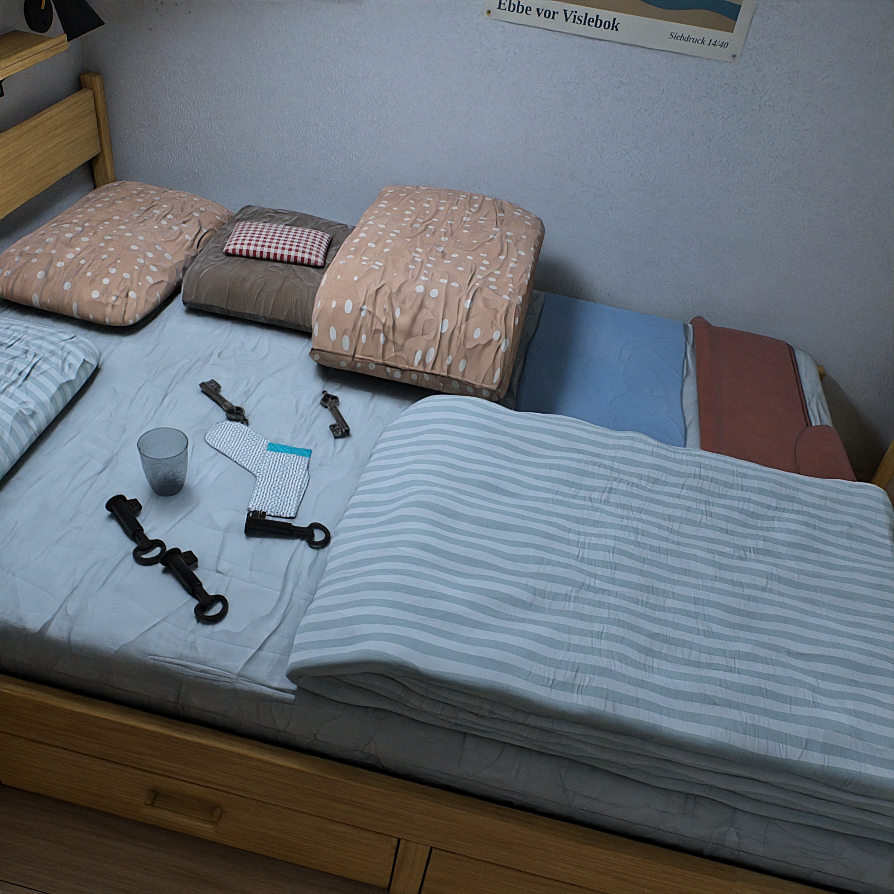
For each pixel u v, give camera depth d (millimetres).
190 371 1772
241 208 2165
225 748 1273
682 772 1153
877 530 1468
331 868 1459
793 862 1218
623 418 1846
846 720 1148
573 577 1283
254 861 1497
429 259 1802
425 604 1210
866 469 2510
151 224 1994
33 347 1581
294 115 2185
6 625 1272
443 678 1135
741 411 1911
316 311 1713
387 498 1423
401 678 1166
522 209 2063
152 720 1291
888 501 1535
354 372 1846
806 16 1821
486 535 1341
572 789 1222
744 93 1940
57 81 2121
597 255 2258
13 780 1495
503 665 1149
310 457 1617
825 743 1120
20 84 1986
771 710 1149
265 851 1470
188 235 2028
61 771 1433
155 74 2191
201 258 1936
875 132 1936
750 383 2007
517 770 1223
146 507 1463
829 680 1207
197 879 1462
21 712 1328
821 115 1936
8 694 1300
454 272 1762
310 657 1196
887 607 1326
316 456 1621
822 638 1262
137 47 2156
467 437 1513
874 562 1406
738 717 1131
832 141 1966
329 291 1709
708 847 1240
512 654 1163
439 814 1264
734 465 1546
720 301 2270
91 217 1970
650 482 1491
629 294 2311
